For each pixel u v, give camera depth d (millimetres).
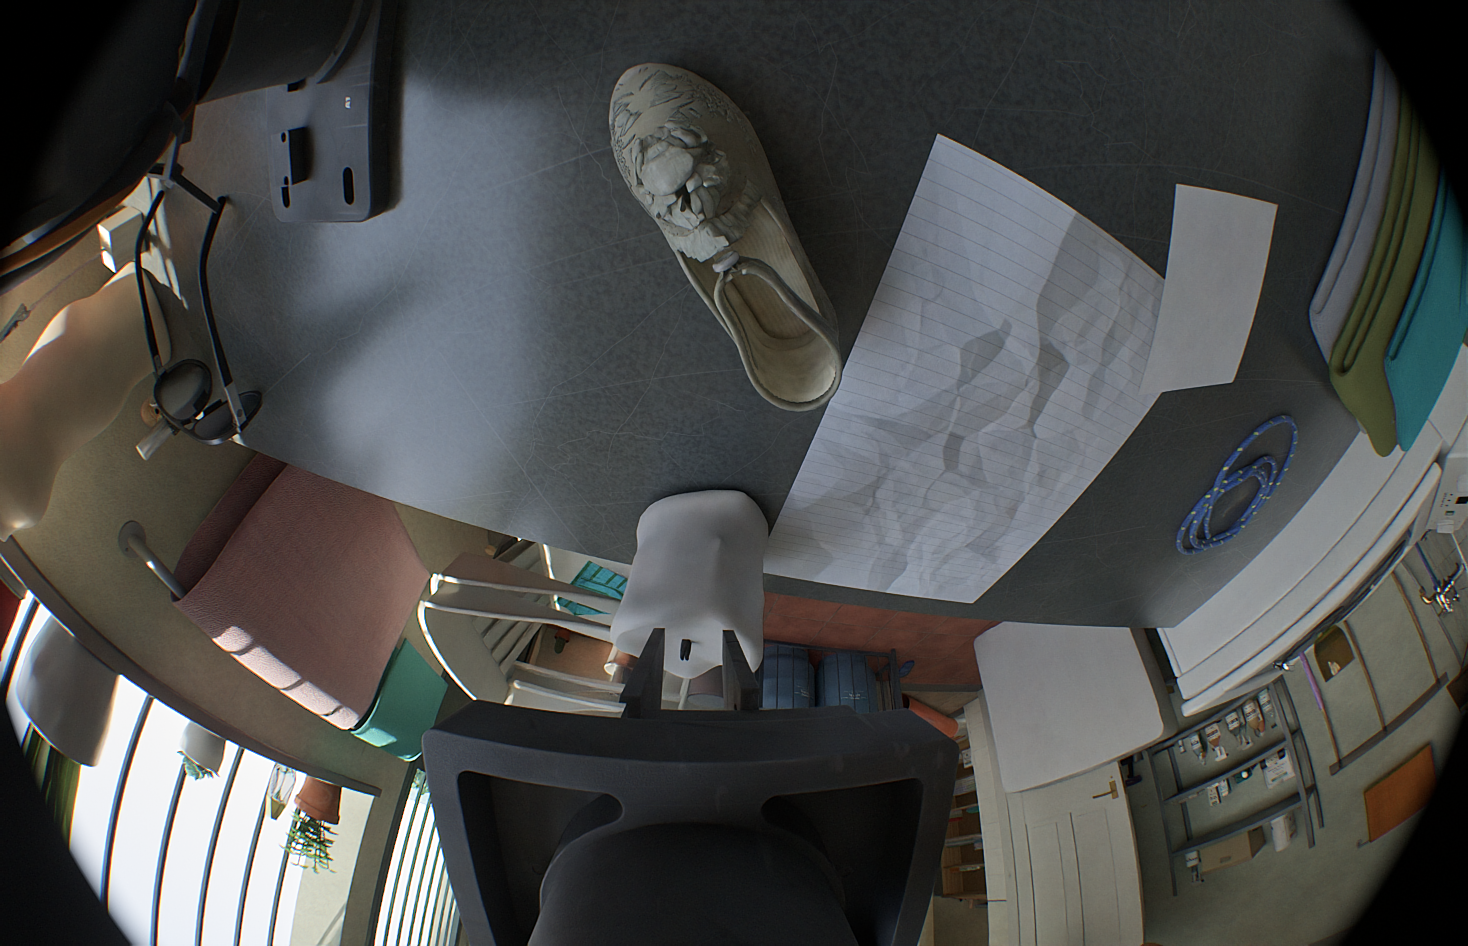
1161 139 82
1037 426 176
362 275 142
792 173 120
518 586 659
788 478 209
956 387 168
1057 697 1479
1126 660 1257
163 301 126
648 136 90
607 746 64
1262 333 116
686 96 89
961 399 171
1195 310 122
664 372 174
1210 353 133
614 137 99
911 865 60
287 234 122
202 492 285
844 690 2036
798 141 113
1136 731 1067
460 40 84
